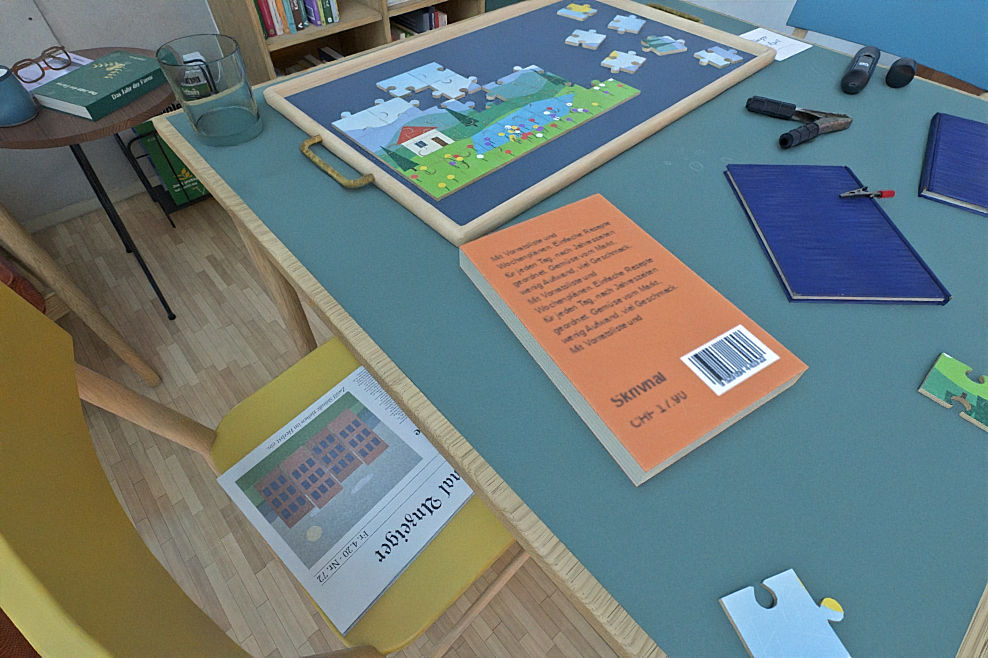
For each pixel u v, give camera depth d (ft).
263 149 1.821
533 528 0.980
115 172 5.252
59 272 3.049
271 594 3.004
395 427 2.055
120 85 3.288
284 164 1.762
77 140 3.109
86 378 1.496
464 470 1.065
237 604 2.968
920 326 1.323
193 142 1.845
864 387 1.197
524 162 1.758
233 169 1.738
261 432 2.051
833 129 1.938
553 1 2.761
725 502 1.015
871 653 0.852
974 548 0.965
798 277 1.384
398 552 1.747
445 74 2.158
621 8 2.720
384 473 1.930
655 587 0.913
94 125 3.158
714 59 2.293
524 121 1.913
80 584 0.752
